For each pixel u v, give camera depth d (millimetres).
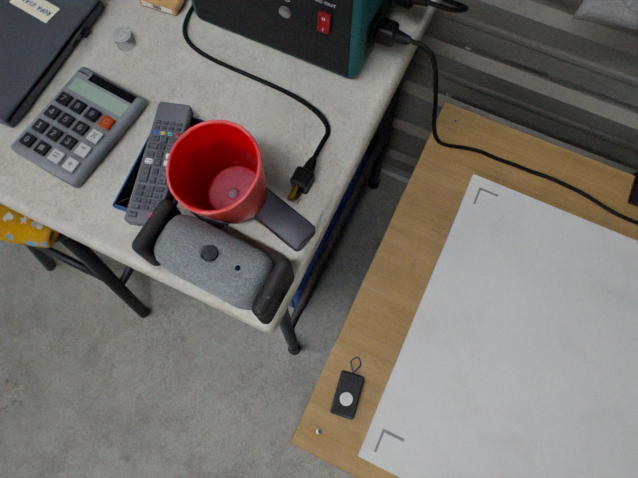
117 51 702
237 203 507
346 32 589
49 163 620
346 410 663
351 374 679
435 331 700
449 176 791
